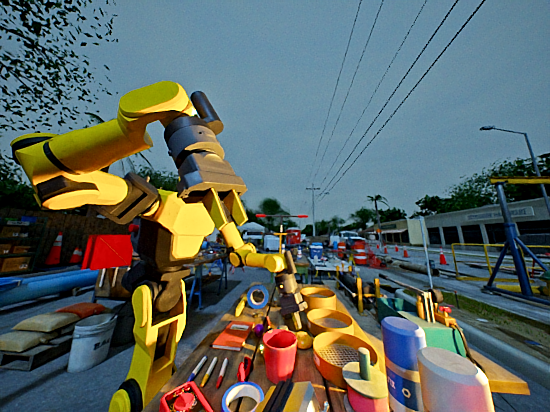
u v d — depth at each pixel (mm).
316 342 629
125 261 2601
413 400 276
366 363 429
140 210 595
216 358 570
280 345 577
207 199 275
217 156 311
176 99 303
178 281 738
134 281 735
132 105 293
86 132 302
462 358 231
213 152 306
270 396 285
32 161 287
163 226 650
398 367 294
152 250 664
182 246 704
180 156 290
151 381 629
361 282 1582
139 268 739
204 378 488
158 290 696
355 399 405
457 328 841
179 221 668
